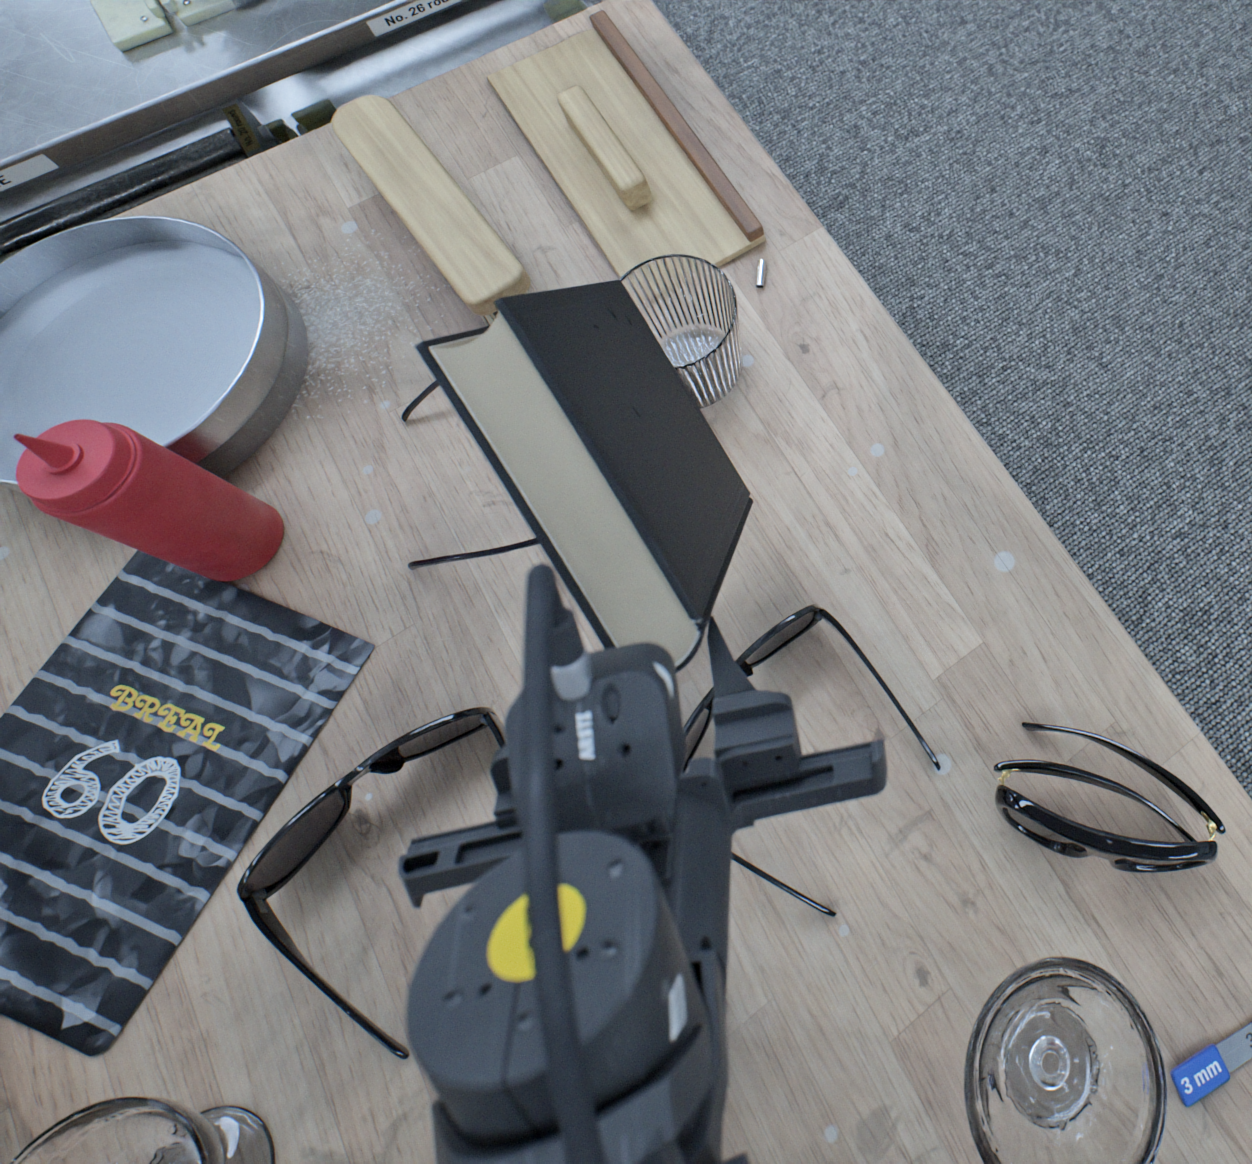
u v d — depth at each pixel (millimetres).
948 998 675
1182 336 1767
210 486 709
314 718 730
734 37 2010
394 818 708
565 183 913
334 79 1283
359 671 746
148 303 826
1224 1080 657
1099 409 1704
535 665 302
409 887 416
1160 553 1605
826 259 900
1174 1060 666
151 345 812
